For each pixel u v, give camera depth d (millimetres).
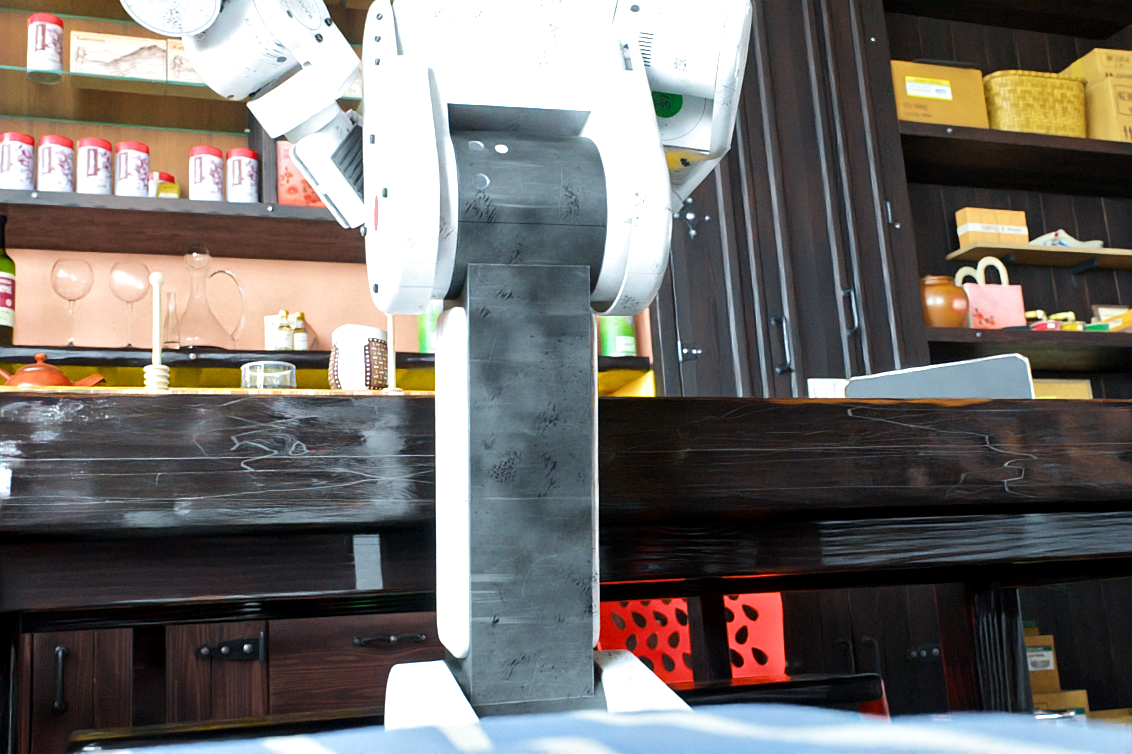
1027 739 207
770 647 2664
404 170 912
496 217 940
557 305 968
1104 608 3838
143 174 2858
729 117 1078
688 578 1232
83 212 2797
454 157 942
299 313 2948
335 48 1034
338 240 3096
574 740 266
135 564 1057
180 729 1469
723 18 1030
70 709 2351
